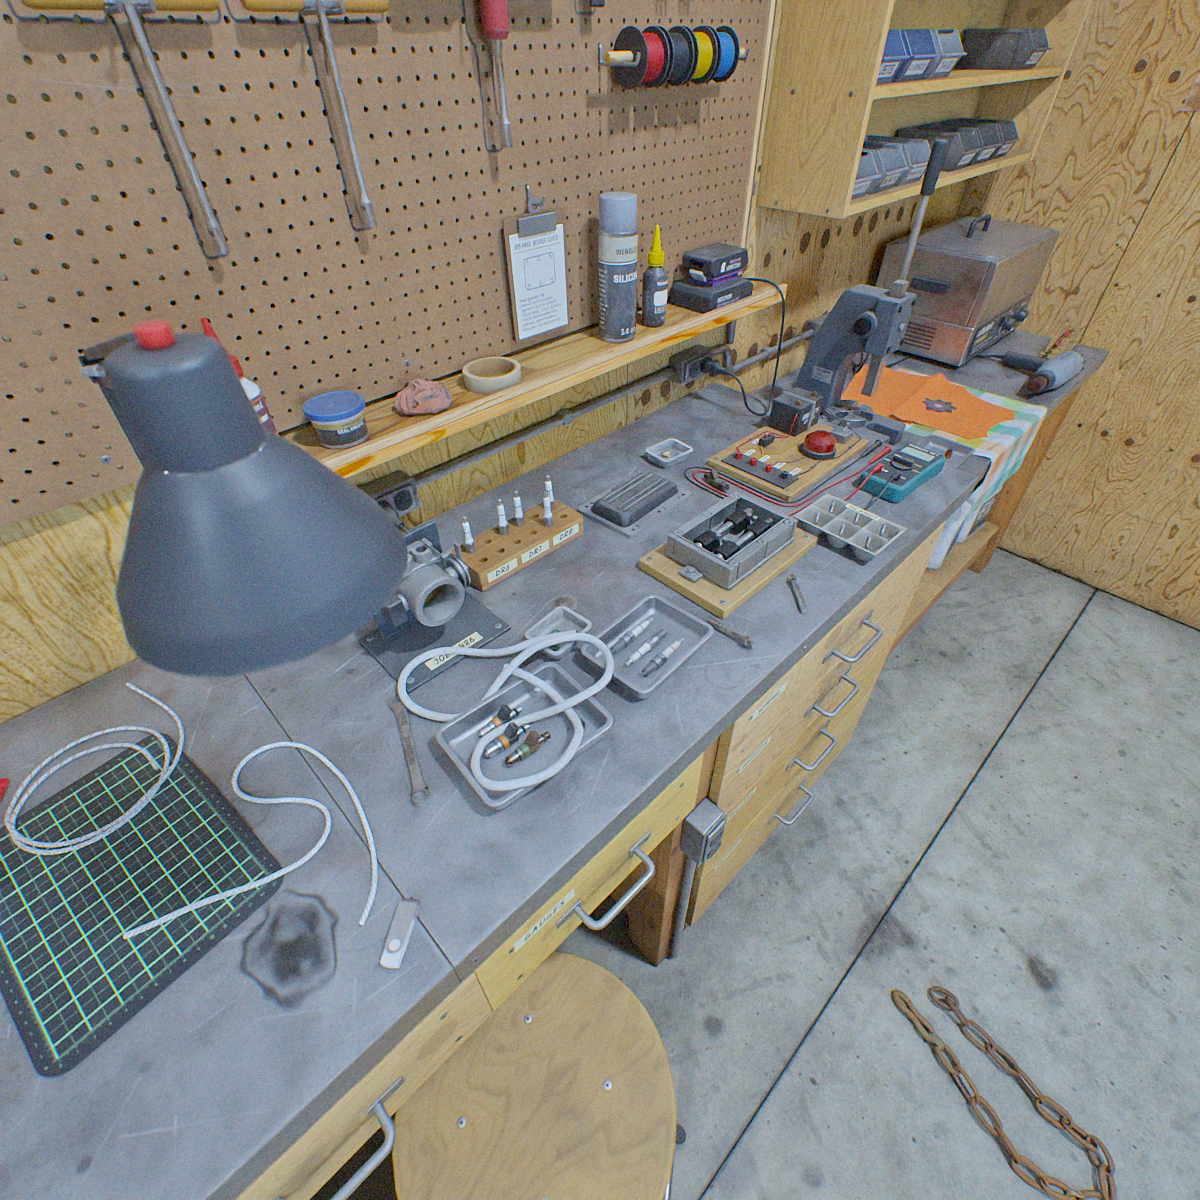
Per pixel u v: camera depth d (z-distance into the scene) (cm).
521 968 69.1
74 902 61.0
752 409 140.2
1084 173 176.7
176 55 59.1
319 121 69.4
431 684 81.4
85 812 68.1
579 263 103.6
